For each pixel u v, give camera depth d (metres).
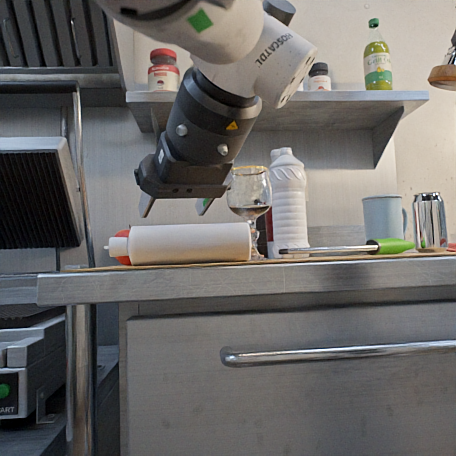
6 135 1.286
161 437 0.521
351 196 1.364
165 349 0.532
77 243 1.000
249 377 0.537
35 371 0.644
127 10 0.180
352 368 0.550
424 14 1.458
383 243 0.775
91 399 0.530
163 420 0.523
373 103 1.143
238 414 0.532
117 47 1.086
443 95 1.434
